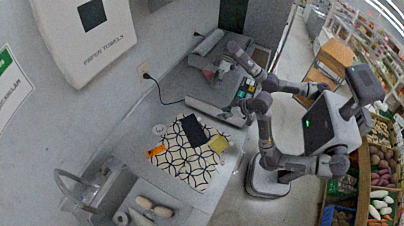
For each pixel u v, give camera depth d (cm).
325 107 56.6
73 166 49.6
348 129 45.3
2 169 14.9
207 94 83.0
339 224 84.9
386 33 167.4
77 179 44.0
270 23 110.3
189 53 105.6
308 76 185.8
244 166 156.3
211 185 64.1
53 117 36.7
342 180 114.5
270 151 60.5
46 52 27.5
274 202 129.7
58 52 25.0
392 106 156.2
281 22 104.6
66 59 28.0
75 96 44.0
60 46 24.8
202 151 74.4
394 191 40.5
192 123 82.1
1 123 16.1
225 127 83.4
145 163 69.0
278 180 120.2
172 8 74.2
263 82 79.5
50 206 35.7
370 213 45.8
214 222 119.6
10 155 19.4
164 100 93.9
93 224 46.3
